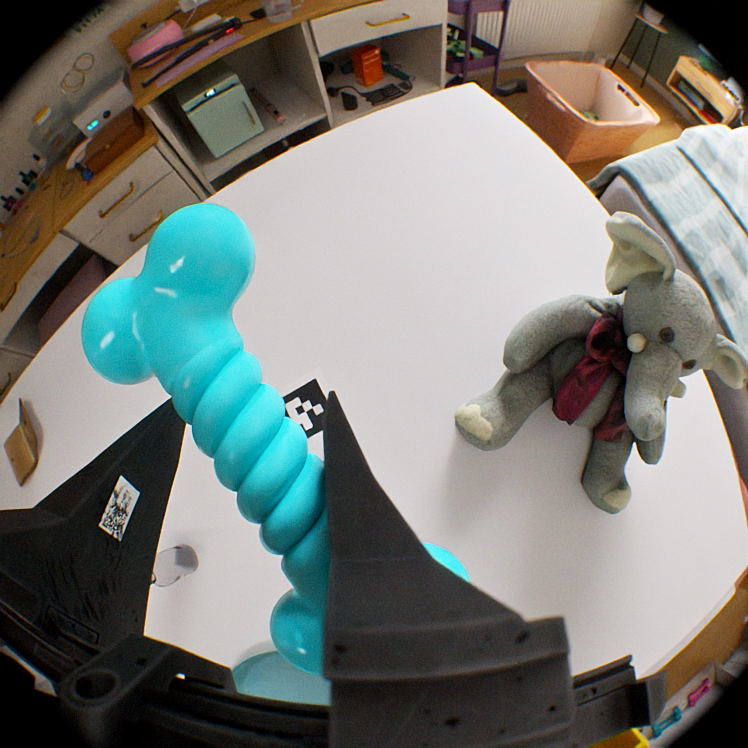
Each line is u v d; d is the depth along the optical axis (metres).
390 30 0.674
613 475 0.311
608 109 1.181
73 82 0.528
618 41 1.244
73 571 0.054
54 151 0.709
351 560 0.054
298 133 1.256
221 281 0.092
